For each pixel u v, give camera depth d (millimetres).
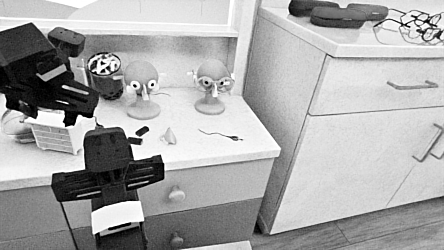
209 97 797
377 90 693
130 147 408
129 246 292
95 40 769
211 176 695
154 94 869
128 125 711
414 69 689
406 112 783
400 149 890
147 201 679
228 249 631
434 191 1169
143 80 689
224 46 895
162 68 876
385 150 867
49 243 663
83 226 664
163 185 663
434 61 694
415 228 1164
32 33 312
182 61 882
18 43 298
